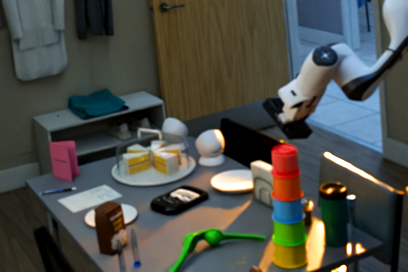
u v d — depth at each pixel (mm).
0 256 4049
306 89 2164
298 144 5053
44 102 4972
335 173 2621
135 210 2646
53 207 2791
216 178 2796
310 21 7647
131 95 5137
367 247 2202
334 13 7260
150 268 2264
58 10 4795
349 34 7133
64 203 2810
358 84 2099
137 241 2445
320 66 2092
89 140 4958
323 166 2691
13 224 4423
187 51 5139
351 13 7102
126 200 2768
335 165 2621
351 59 2144
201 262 2258
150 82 5227
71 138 5042
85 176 3045
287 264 2155
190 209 2624
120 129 4886
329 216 2212
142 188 2856
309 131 2347
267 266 2182
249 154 3057
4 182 4915
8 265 3939
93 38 5048
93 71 5071
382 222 2375
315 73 2108
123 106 4899
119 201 2768
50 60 4858
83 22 4901
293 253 2145
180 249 2355
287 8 5446
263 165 2588
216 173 2900
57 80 4988
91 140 4953
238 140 3125
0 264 3960
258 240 2332
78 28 4950
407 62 4316
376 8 4469
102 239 2372
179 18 5093
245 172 2813
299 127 2339
